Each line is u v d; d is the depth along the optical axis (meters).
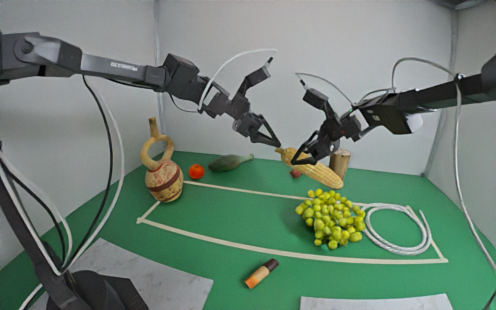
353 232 0.413
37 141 0.371
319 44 0.699
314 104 0.372
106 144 0.654
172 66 0.270
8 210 0.110
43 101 0.371
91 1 0.419
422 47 0.578
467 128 0.509
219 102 0.353
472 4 0.337
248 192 0.686
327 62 0.723
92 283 0.230
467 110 0.503
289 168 0.872
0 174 0.088
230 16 0.720
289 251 0.441
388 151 0.808
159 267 0.370
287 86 0.804
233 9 0.703
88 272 0.247
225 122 0.934
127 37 0.642
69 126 0.479
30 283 0.242
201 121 0.959
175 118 0.983
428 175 0.773
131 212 0.549
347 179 0.778
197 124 0.971
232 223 0.535
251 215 0.569
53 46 0.110
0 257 0.236
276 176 0.800
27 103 0.321
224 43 0.777
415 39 0.574
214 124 0.951
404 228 0.481
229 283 0.359
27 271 0.265
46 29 0.311
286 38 0.718
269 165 0.899
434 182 0.719
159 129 0.996
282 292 0.340
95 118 0.584
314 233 0.496
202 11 0.728
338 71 0.727
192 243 0.457
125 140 0.758
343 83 0.743
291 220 0.548
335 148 0.385
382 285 0.326
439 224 0.471
